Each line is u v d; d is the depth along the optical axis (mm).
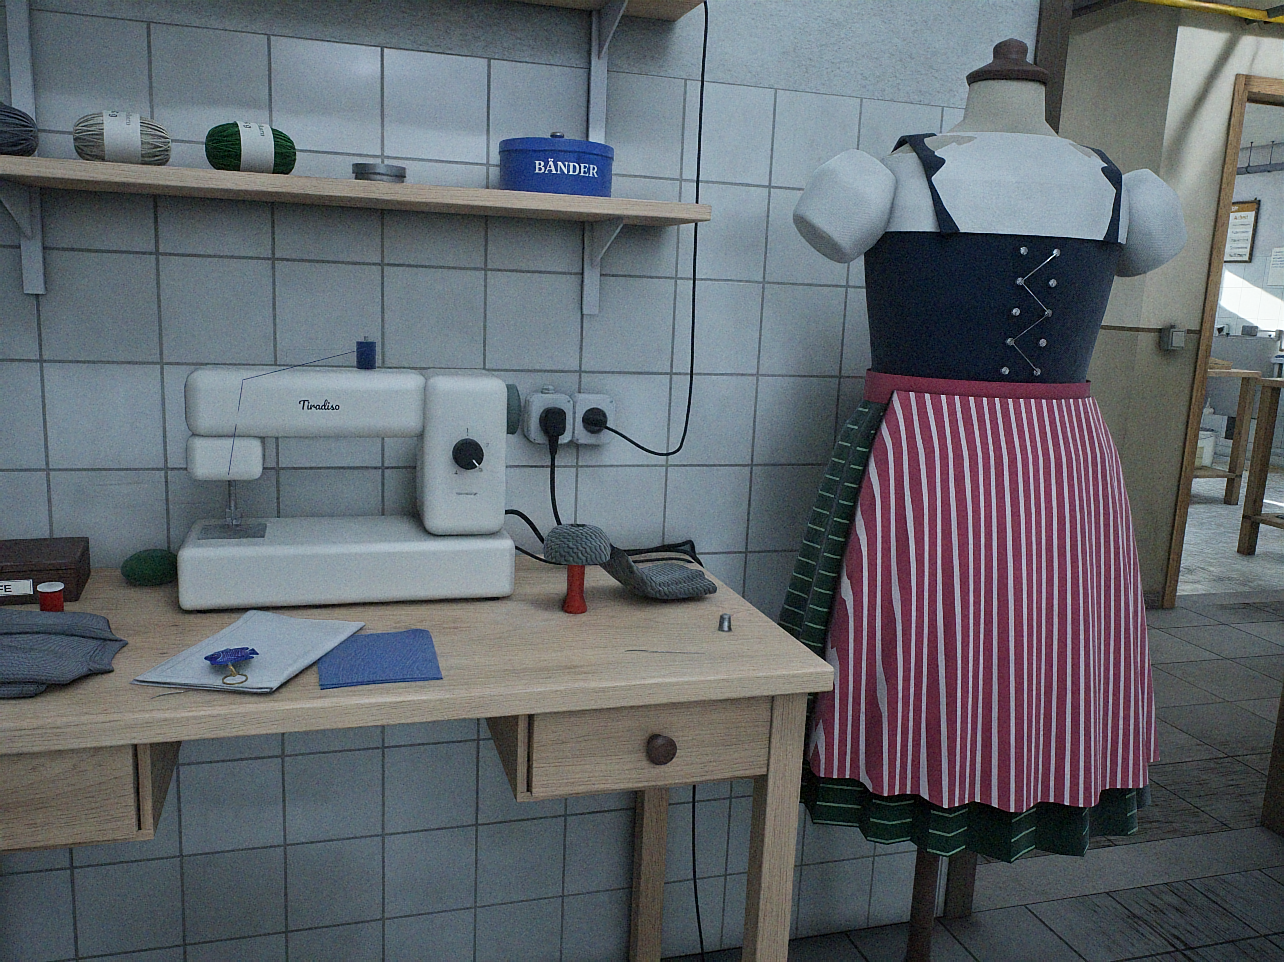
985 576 1316
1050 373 1373
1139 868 2271
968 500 1319
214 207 1452
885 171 1347
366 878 1700
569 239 1601
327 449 1556
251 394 1307
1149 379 4042
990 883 2187
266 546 1321
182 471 1504
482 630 1298
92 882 1576
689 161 1632
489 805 1739
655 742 1179
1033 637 1311
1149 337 4005
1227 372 6401
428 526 1394
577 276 1615
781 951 1311
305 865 1667
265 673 1114
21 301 1406
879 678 1349
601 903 1835
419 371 1574
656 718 1204
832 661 1381
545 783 1179
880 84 1699
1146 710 1450
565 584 1512
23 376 1423
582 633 1303
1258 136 8090
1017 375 1362
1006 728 1303
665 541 1741
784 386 1750
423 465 1389
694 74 1609
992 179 1313
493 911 1777
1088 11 4041
